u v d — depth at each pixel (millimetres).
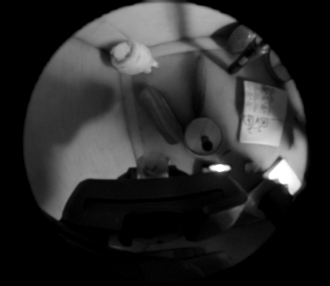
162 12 122
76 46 136
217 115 290
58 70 117
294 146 230
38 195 86
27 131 81
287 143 239
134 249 310
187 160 363
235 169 329
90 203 78
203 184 111
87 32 124
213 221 65
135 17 126
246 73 220
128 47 149
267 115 230
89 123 216
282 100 195
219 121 294
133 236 70
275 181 280
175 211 66
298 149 225
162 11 119
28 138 83
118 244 60
